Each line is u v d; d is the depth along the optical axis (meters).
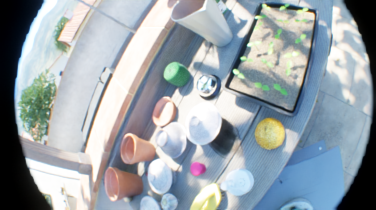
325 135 0.837
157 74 0.600
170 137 0.453
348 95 0.768
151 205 0.428
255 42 0.375
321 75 0.304
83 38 2.714
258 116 0.389
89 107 1.071
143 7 3.337
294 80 0.315
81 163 0.576
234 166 0.384
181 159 0.494
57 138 2.922
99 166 0.569
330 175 0.331
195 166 0.424
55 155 0.483
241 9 0.531
